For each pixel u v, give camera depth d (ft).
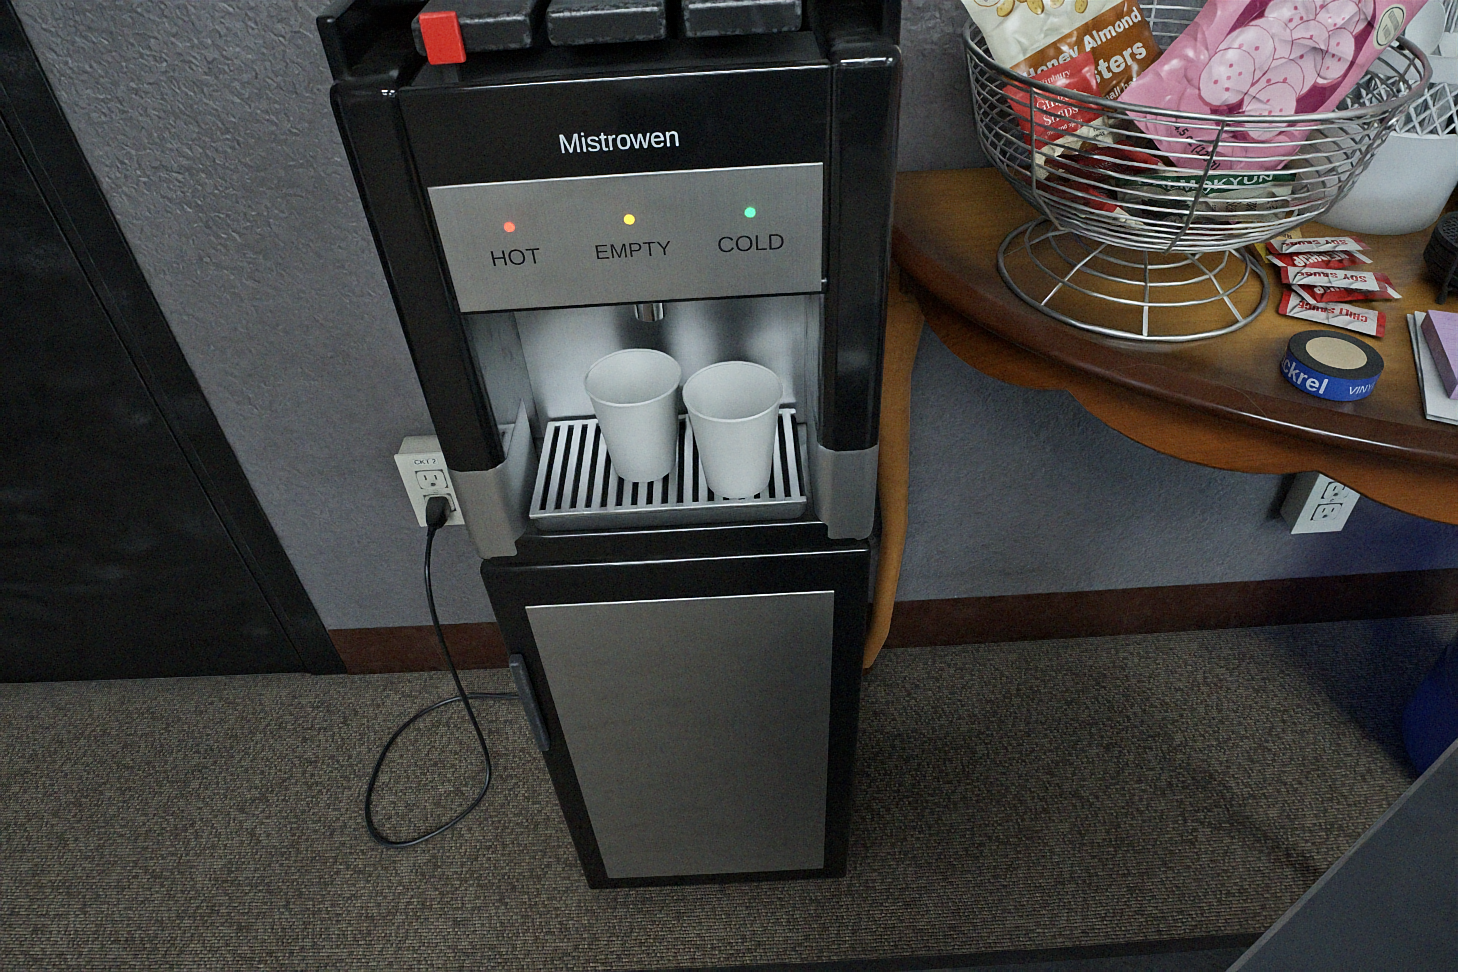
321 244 3.161
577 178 1.754
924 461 3.893
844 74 1.642
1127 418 2.393
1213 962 0.929
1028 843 3.884
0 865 3.991
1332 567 4.414
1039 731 4.285
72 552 4.094
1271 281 2.409
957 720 4.354
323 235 3.139
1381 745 4.120
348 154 1.719
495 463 2.229
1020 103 1.957
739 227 1.830
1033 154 2.008
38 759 4.405
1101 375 2.203
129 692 4.692
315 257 3.193
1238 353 2.173
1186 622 4.633
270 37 2.706
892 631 4.609
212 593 4.296
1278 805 3.939
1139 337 2.221
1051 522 4.153
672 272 1.892
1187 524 4.186
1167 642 4.623
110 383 3.492
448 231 1.817
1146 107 1.753
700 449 2.295
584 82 1.639
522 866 3.918
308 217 3.093
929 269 2.558
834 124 1.706
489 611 4.452
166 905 3.837
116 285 3.216
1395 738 4.141
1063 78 2.103
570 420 2.655
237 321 3.352
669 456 2.408
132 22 2.657
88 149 2.905
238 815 4.146
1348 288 2.295
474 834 4.037
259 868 3.952
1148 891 3.700
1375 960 0.402
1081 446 3.860
